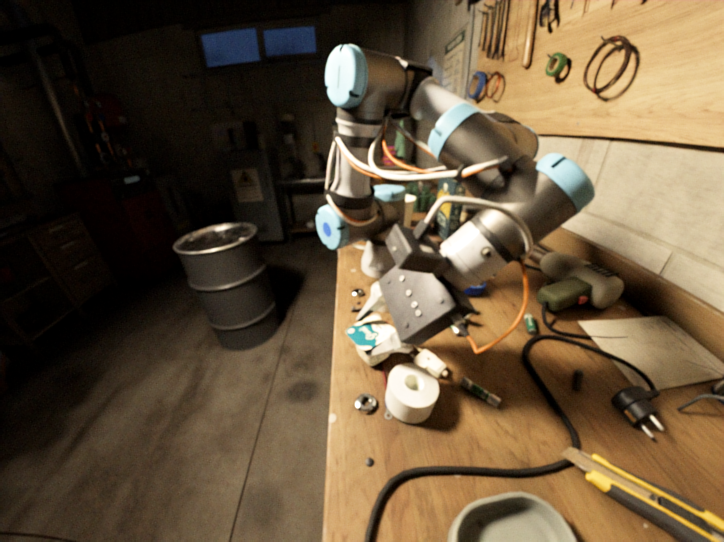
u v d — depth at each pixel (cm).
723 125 29.0
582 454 22.0
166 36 217.6
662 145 40.5
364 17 221.3
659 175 42.0
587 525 17.8
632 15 38.8
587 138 58.1
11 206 158.2
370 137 36.0
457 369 34.8
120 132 246.9
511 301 48.1
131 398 122.0
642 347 34.1
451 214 70.1
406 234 22.0
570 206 19.0
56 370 136.3
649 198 44.7
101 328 174.2
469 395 31.1
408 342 28.0
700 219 35.4
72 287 174.3
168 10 205.7
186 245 128.6
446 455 25.0
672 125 36.5
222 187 304.5
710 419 23.1
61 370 136.5
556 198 19.0
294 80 248.4
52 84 156.1
